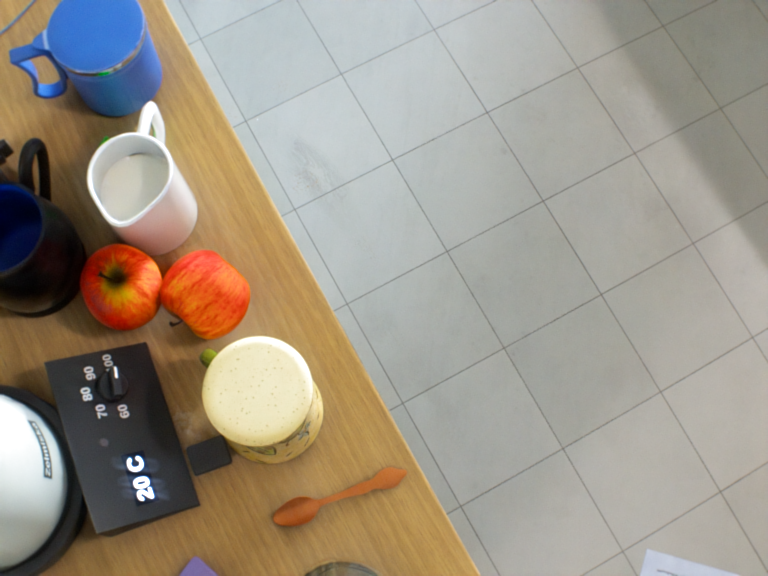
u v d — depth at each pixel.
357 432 0.901
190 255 0.884
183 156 0.969
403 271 1.883
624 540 1.757
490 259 1.890
